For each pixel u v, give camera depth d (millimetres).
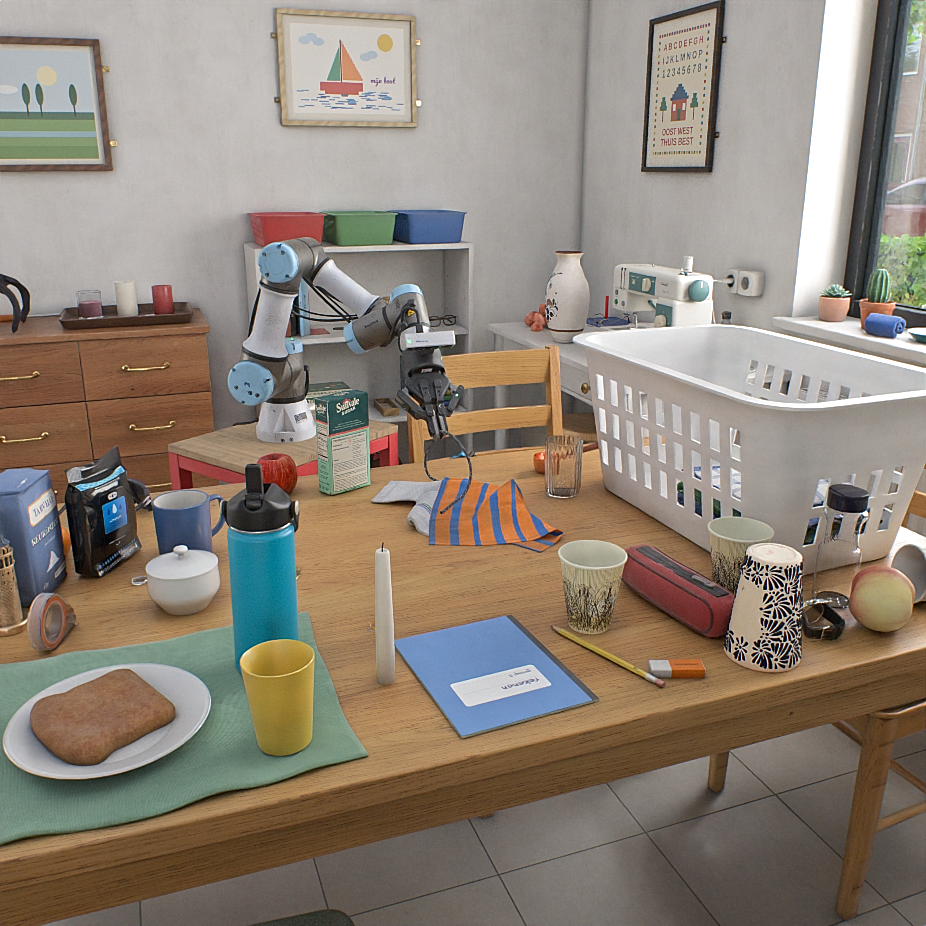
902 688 1129
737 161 2702
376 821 895
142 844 764
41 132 2902
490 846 1766
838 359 1444
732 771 1989
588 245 3650
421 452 2005
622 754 988
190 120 3061
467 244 3232
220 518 1335
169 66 2988
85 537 1211
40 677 982
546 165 3567
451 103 3360
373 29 3173
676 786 1941
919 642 1072
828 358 1464
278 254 1619
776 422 1130
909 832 1797
